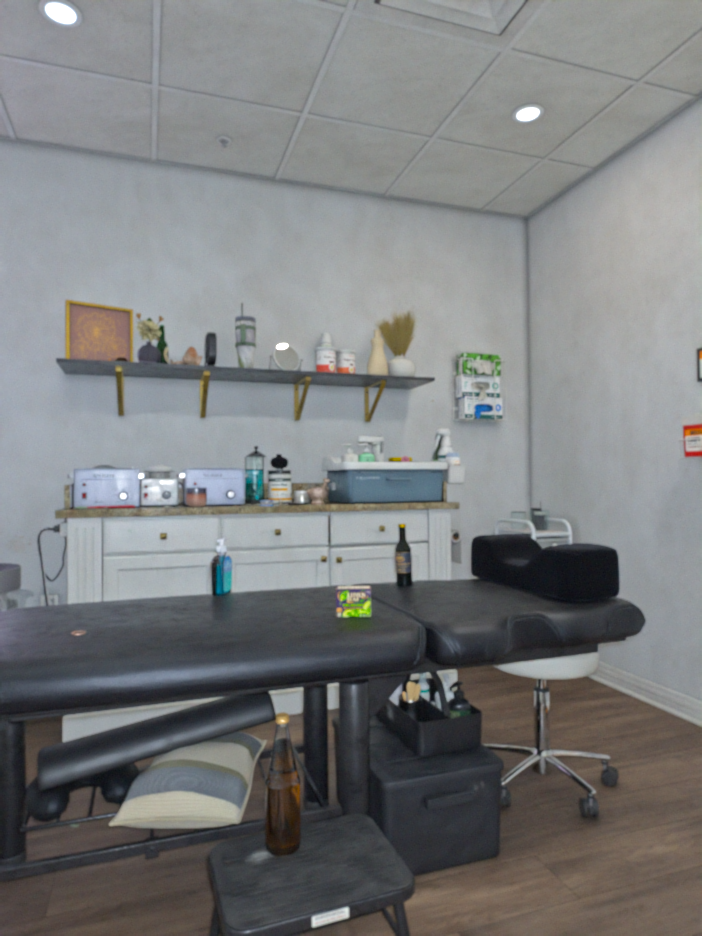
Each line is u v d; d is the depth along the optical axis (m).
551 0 2.012
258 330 3.162
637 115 2.660
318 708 1.878
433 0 1.985
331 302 3.290
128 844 1.380
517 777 2.088
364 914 1.298
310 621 1.491
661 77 2.409
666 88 2.473
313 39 2.187
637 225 2.862
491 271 3.610
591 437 3.164
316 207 3.271
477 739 1.730
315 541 2.737
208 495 2.709
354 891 1.171
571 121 2.700
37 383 2.828
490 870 1.591
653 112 2.639
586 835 1.744
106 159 2.937
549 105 2.583
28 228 2.825
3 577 2.425
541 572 1.794
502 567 1.975
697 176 2.549
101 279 2.923
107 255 2.933
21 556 2.797
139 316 2.749
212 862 1.266
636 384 2.872
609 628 1.665
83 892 1.519
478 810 1.625
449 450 3.060
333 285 3.295
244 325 2.861
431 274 3.484
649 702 2.767
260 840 1.342
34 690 1.183
